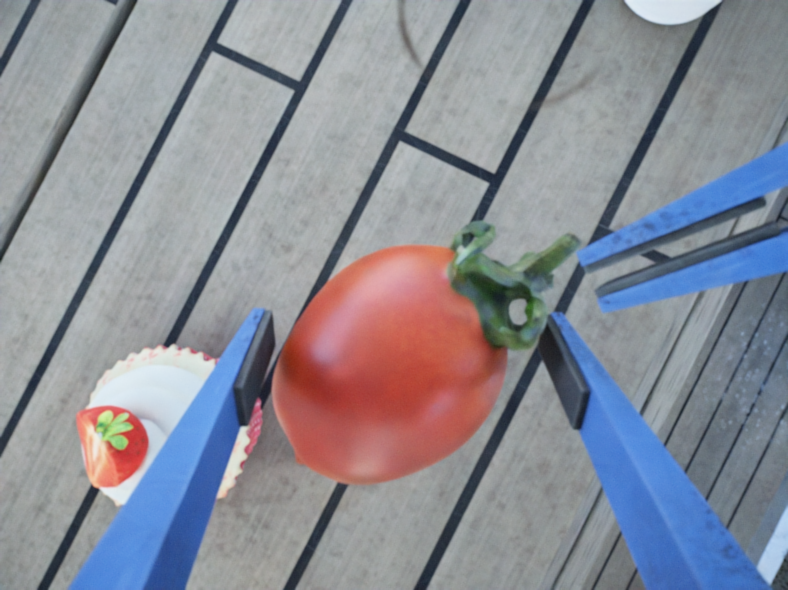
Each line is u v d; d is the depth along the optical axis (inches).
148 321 9.74
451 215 9.39
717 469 36.12
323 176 9.63
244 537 9.36
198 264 9.72
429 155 9.49
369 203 9.53
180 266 9.75
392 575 9.11
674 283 3.75
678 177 9.11
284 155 9.71
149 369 7.73
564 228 9.21
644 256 9.07
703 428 36.36
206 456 3.66
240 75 9.88
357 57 9.71
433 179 9.46
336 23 9.78
